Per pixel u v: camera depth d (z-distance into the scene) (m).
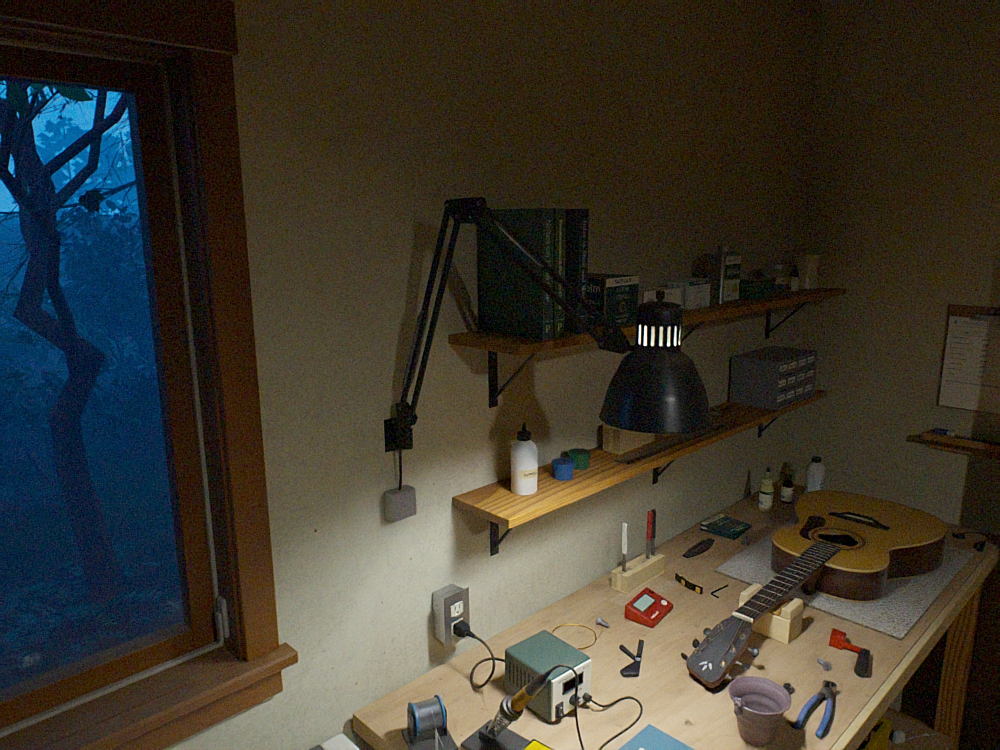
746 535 2.151
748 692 1.339
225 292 1.088
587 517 1.849
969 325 2.172
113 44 0.960
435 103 1.326
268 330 1.163
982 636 2.285
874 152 2.293
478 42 1.375
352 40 1.191
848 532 1.897
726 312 1.790
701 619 1.700
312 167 1.174
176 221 1.103
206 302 1.087
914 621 1.672
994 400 2.156
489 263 1.421
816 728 1.333
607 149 1.688
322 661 1.334
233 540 1.167
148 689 1.140
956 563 1.952
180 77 1.030
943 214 2.184
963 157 2.125
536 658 1.387
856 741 1.334
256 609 1.204
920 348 2.285
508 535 1.645
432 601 1.508
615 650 1.580
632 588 1.826
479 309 1.479
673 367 1.049
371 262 1.280
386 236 1.294
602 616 1.716
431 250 1.370
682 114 1.879
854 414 2.462
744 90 2.076
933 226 2.207
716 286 1.915
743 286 2.027
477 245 1.449
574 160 1.614
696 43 1.876
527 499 1.482
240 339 1.115
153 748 1.115
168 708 1.096
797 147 2.360
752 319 2.318
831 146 2.382
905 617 1.689
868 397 2.421
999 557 2.075
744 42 2.038
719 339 2.188
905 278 2.285
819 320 2.497
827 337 2.487
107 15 0.925
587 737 1.314
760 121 2.167
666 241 1.914
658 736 1.311
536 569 1.735
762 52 2.115
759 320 2.353
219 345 1.094
